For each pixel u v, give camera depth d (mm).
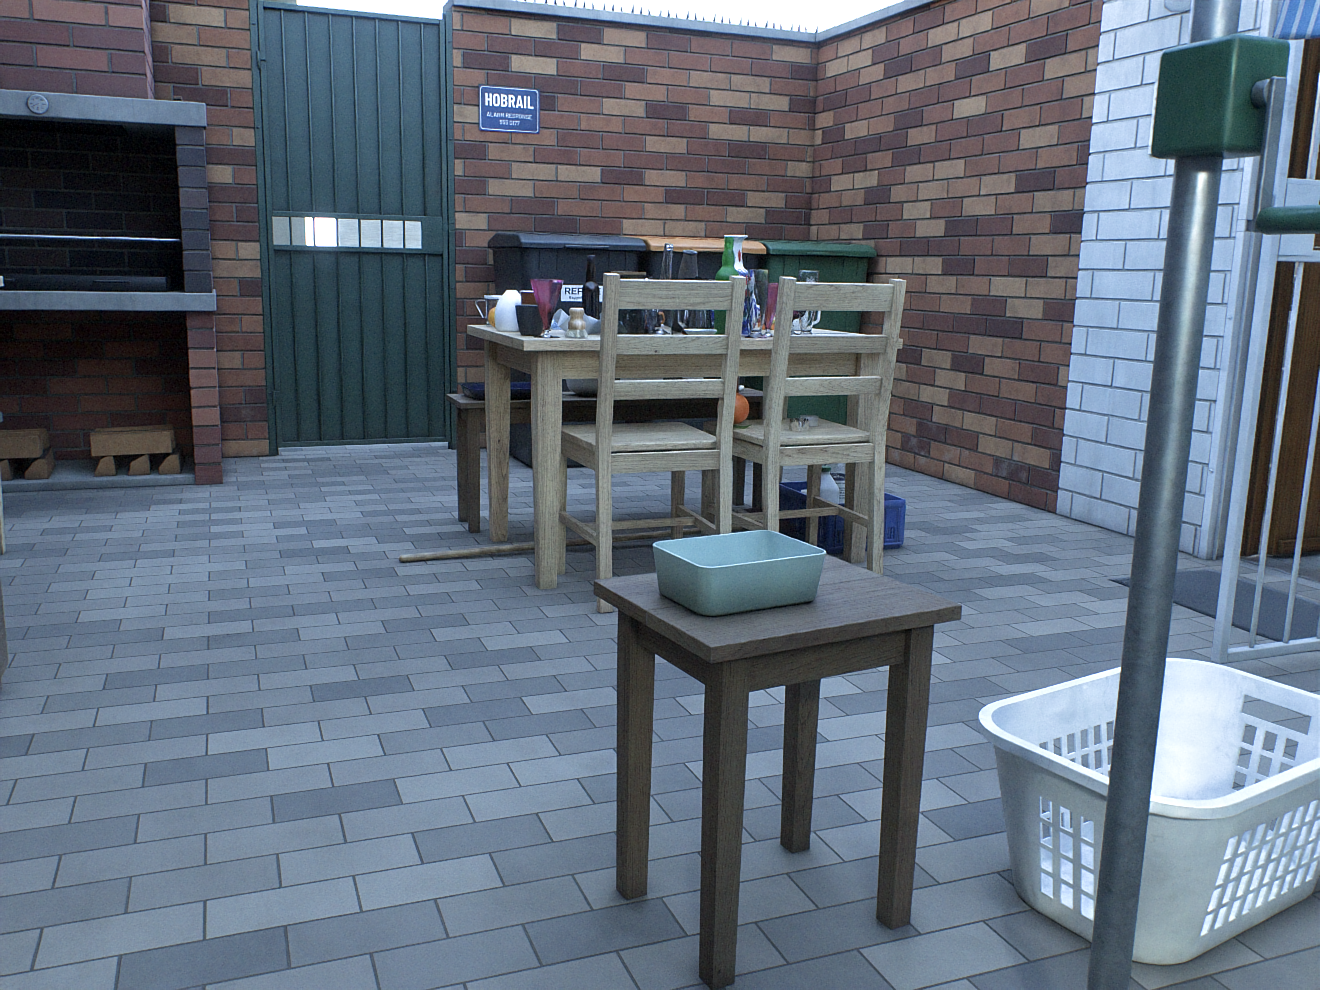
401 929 1583
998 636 2927
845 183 5788
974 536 4042
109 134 4875
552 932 1584
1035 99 4433
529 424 5132
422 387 5590
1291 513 3801
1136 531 1138
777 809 1961
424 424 5628
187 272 4493
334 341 5398
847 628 1433
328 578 3326
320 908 1630
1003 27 4597
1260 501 3805
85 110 4248
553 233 5324
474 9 5318
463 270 5529
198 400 4591
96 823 1860
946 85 4959
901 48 5264
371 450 5601
